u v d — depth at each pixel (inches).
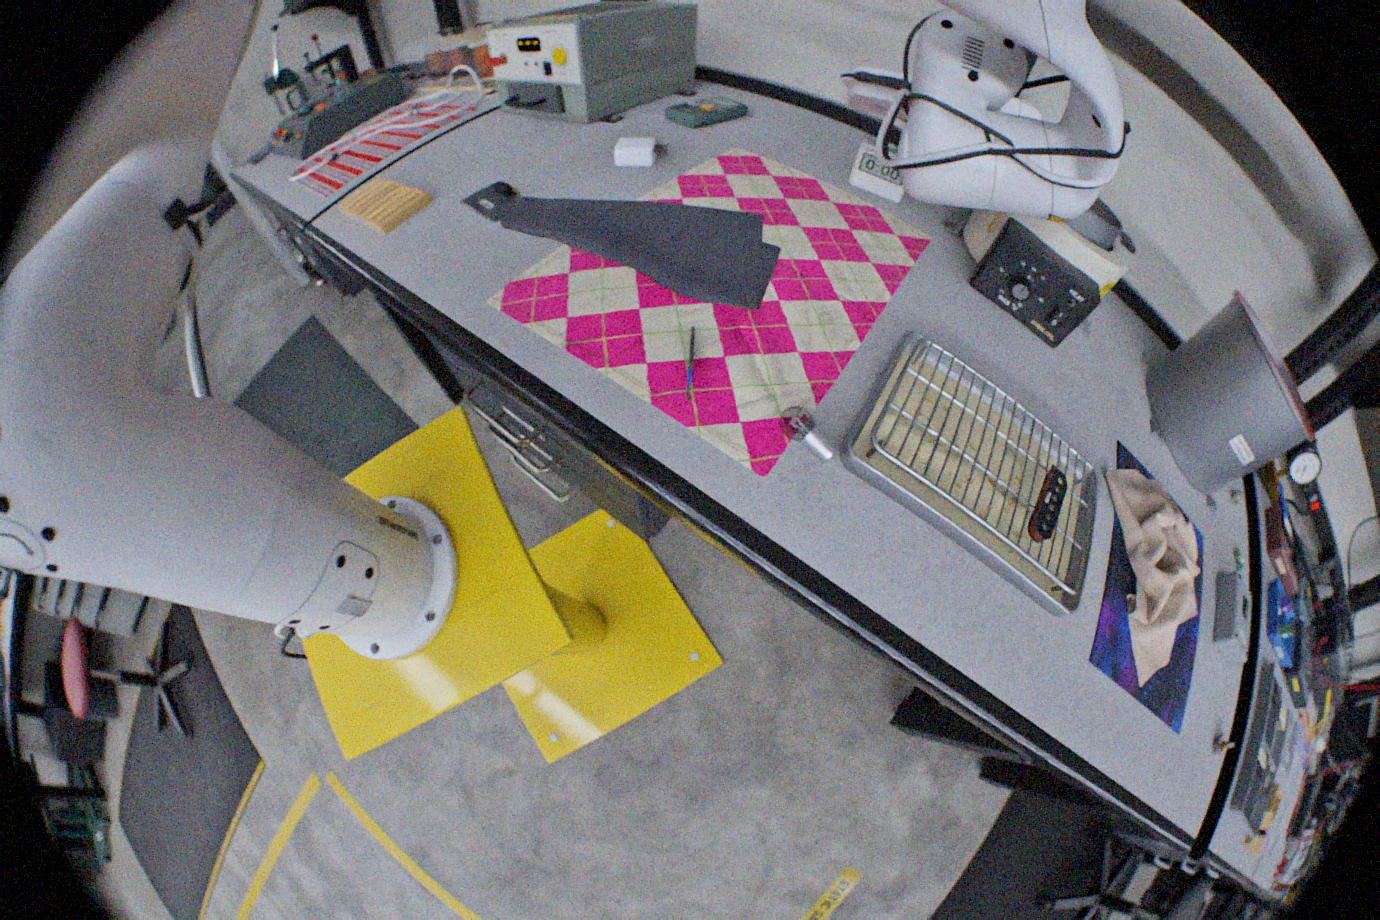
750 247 14.29
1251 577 11.56
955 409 12.06
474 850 28.99
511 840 29.93
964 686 9.18
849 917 27.71
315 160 20.21
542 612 10.52
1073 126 4.87
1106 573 10.42
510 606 10.52
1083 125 4.42
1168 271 15.66
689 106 18.58
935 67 5.81
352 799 28.94
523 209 14.92
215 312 54.70
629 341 12.40
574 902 27.86
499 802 31.34
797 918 27.89
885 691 37.04
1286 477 13.01
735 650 38.18
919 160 7.48
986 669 9.32
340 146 20.73
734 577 40.71
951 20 4.62
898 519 10.77
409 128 20.35
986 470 10.16
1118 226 10.30
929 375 12.49
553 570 39.55
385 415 45.29
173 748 23.94
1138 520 10.79
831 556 10.32
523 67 16.16
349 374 47.53
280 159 22.87
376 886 25.09
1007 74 4.98
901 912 27.54
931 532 10.68
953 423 11.85
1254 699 7.78
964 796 32.60
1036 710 8.84
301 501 5.61
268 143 28.09
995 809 31.71
